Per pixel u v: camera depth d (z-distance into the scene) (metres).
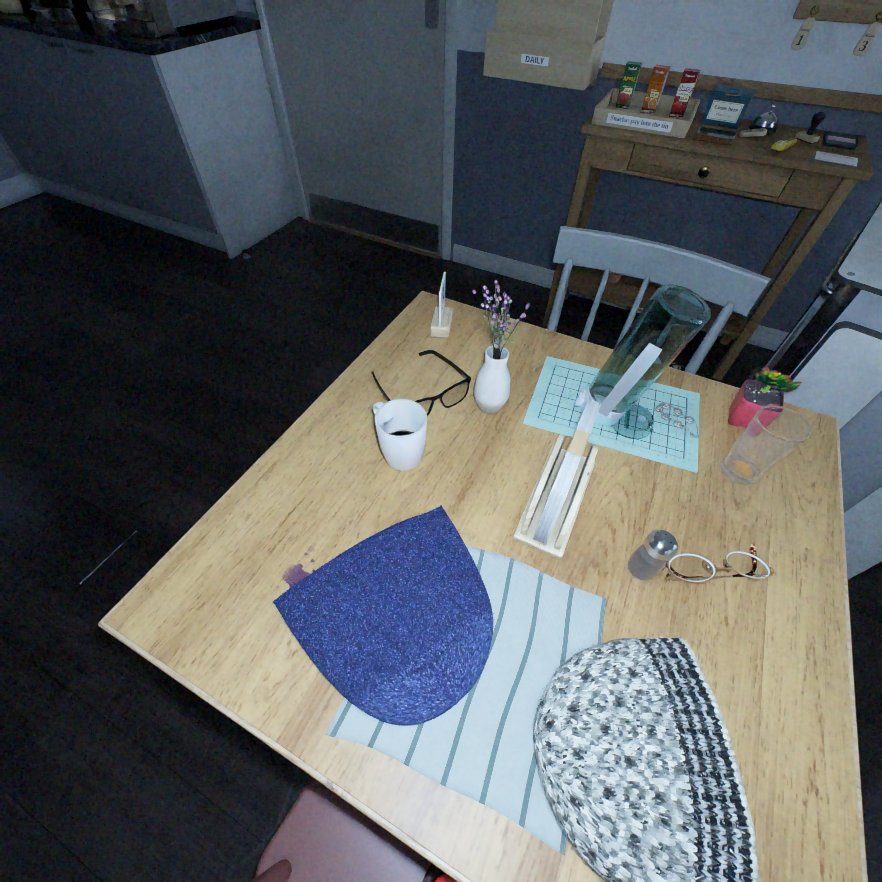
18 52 2.108
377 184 2.367
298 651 0.520
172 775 1.042
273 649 0.521
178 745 1.078
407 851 0.627
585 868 0.410
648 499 0.655
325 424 0.738
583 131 1.499
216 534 0.612
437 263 2.458
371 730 0.472
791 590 0.574
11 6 2.028
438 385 0.799
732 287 0.868
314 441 0.715
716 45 1.475
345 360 1.949
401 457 0.634
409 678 0.484
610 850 0.392
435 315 0.886
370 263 2.449
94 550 1.385
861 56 1.358
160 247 2.520
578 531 0.621
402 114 2.065
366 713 0.482
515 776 0.450
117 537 1.413
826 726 0.482
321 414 0.752
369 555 0.580
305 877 0.610
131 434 1.674
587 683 0.465
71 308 2.154
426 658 0.503
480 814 0.432
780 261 1.729
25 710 1.121
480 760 0.457
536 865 0.411
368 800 0.437
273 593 0.562
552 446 0.703
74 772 1.045
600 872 0.394
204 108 2.041
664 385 0.803
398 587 0.551
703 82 1.540
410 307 0.946
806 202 1.382
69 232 2.607
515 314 2.175
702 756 0.428
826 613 0.556
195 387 1.833
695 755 0.428
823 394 0.833
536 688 0.499
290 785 1.033
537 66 1.588
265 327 2.086
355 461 0.692
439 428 0.736
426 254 2.511
